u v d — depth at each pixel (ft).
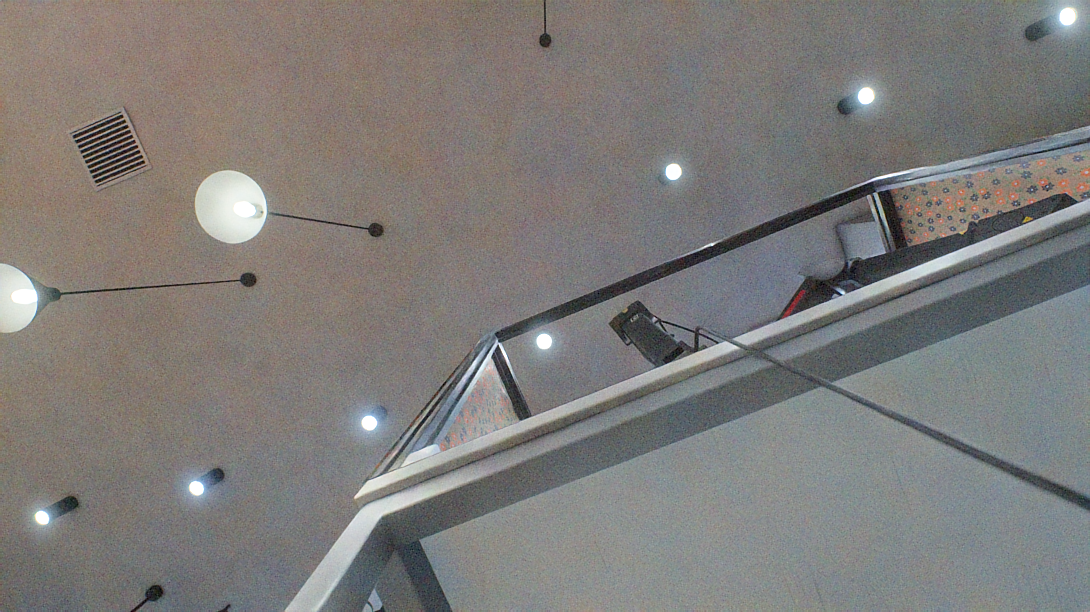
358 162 8.055
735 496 1.285
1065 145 2.378
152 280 8.326
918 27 7.707
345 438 8.616
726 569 1.310
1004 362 1.235
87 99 7.988
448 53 7.837
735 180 8.017
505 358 3.944
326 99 7.943
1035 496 1.275
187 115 7.999
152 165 8.100
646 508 1.292
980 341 1.229
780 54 7.779
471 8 7.753
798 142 7.934
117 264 8.301
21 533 8.903
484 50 7.825
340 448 8.639
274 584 8.962
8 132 8.065
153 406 8.589
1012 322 1.223
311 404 8.551
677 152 7.975
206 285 8.325
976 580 1.305
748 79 7.829
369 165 8.058
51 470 8.752
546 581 1.320
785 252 8.144
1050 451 1.261
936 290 1.153
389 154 8.034
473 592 1.326
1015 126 7.865
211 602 9.019
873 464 1.270
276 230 8.202
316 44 7.845
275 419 8.591
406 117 7.961
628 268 8.206
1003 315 1.091
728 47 7.776
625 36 7.775
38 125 8.046
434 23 7.786
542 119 7.940
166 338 8.443
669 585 1.317
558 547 1.308
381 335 8.391
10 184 8.164
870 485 1.277
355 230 8.186
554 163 8.019
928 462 1.268
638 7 7.722
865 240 7.468
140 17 7.828
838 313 1.225
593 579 1.318
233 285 8.320
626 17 7.741
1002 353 1.232
